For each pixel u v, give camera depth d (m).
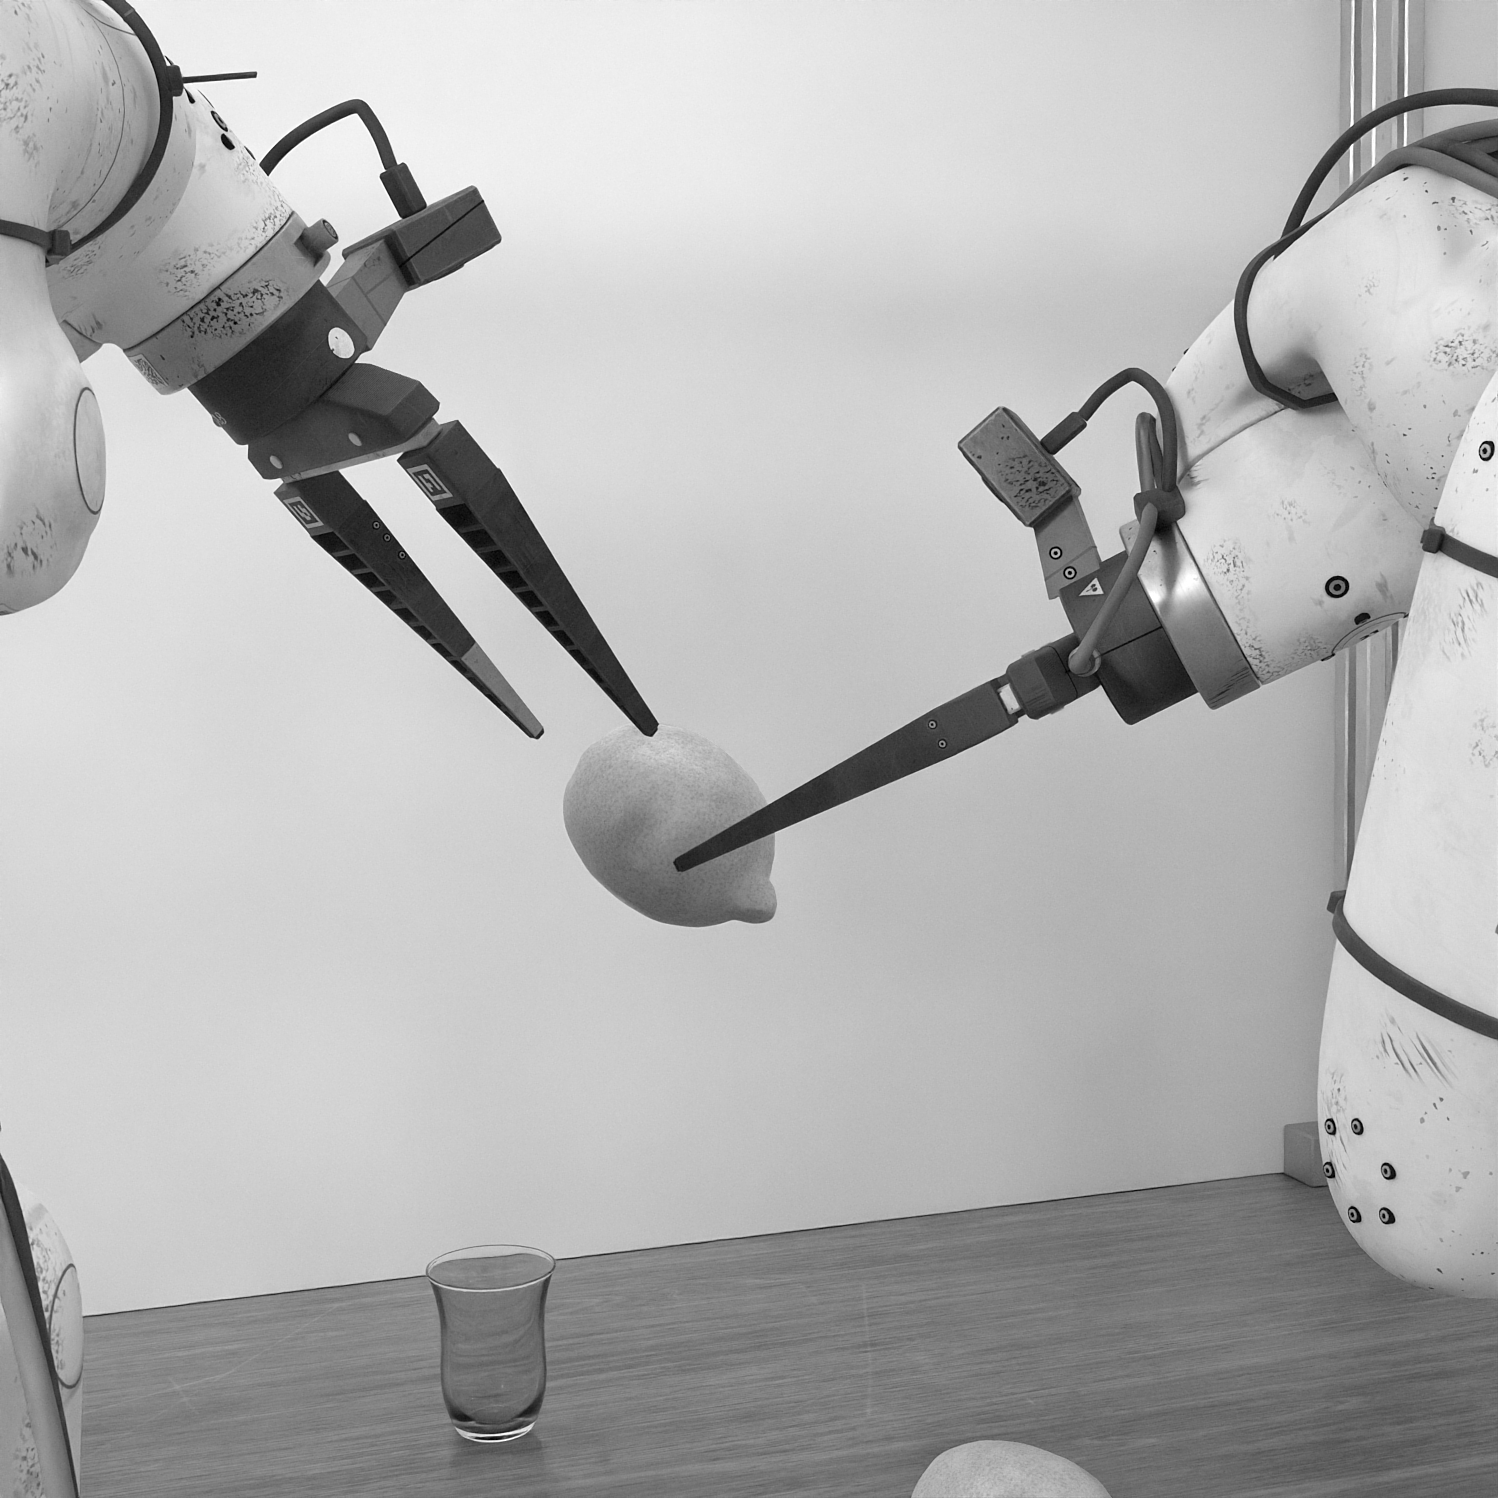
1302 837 1.426
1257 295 0.693
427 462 0.691
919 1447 1.002
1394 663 1.397
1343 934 0.538
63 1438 0.392
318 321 0.700
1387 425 0.653
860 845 1.325
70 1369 0.442
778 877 1.309
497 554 0.727
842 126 1.284
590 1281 1.244
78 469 0.468
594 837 0.795
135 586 1.176
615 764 0.797
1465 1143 0.511
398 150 1.202
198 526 1.184
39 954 1.175
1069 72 1.329
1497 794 0.485
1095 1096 1.391
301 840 1.216
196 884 1.199
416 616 0.799
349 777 1.221
